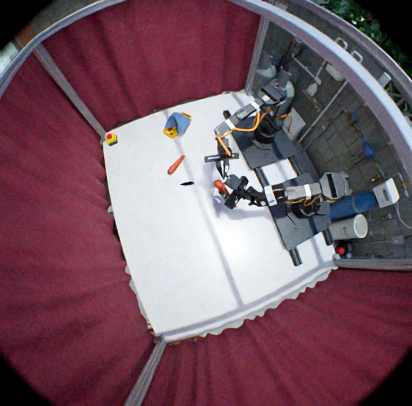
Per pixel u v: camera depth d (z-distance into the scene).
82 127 0.821
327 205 0.864
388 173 0.871
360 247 1.371
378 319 0.289
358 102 0.906
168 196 0.979
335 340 0.348
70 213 0.566
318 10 0.291
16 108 0.290
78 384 0.203
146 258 0.892
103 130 1.047
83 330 0.372
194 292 0.850
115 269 0.757
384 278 0.446
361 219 1.190
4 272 0.194
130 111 1.052
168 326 0.797
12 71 0.200
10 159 0.286
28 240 0.315
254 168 1.006
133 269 0.875
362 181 1.186
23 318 0.191
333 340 0.355
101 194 0.930
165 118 1.121
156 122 1.113
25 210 0.320
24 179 0.342
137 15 0.441
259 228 0.935
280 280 0.861
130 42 0.579
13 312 0.170
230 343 0.630
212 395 0.323
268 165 1.030
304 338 0.442
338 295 0.606
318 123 1.485
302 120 1.565
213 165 1.027
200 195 0.980
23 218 0.309
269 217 0.950
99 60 0.592
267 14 0.125
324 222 0.894
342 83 0.957
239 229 0.934
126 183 0.999
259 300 0.835
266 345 0.513
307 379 0.260
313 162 1.819
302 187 0.552
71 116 0.705
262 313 1.440
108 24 0.422
